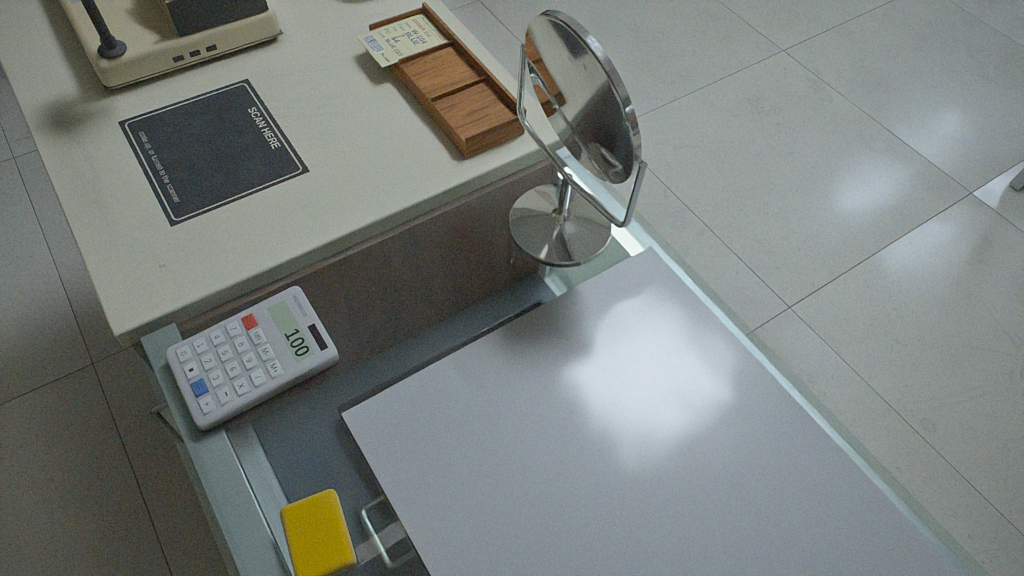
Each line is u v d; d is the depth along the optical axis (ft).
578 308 2.506
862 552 2.073
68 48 3.159
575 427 2.248
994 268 6.593
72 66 3.094
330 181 2.795
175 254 2.557
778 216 6.828
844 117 7.690
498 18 8.388
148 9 3.086
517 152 2.939
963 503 5.297
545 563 2.008
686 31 8.428
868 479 2.200
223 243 2.596
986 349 6.081
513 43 8.136
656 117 7.546
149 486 5.061
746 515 2.116
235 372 2.241
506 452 2.189
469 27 8.262
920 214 6.933
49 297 5.905
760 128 7.526
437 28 3.235
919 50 8.428
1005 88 8.097
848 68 8.174
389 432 2.207
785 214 6.847
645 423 2.268
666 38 8.332
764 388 2.362
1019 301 6.390
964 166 7.346
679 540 2.064
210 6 2.972
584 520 2.083
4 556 4.758
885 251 6.645
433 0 3.507
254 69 3.147
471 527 2.055
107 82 2.953
